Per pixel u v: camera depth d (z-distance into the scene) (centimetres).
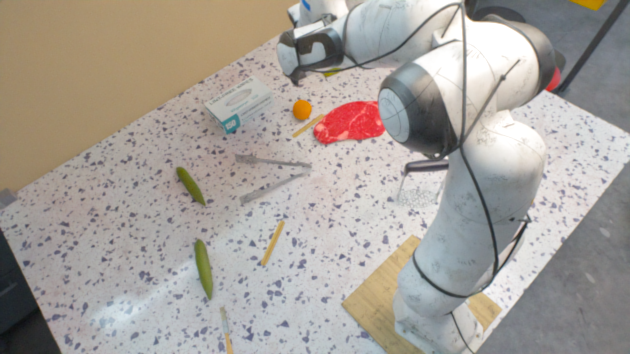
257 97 126.9
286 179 113.5
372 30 49.6
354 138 122.2
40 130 112.8
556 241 100.8
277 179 116.7
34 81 103.3
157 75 128.6
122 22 109.6
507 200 42.5
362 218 107.8
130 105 128.7
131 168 122.2
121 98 124.7
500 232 47.3
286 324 93.0
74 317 96.9
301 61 67.7
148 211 113.0
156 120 133.3
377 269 98.4
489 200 43.1
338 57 57.6
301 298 96.3
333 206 110.4
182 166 121.5
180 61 131.5
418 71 39.9
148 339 92.9
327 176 116.3
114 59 114.8
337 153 120.9
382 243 103.3
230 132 127.9
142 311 96.7
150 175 120.3
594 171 112.0
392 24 45.6
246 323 93.7
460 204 46.6
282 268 100.9
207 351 90.6
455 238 51.6
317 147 122.7
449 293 56.2
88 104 118.1
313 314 94.0
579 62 216.4
